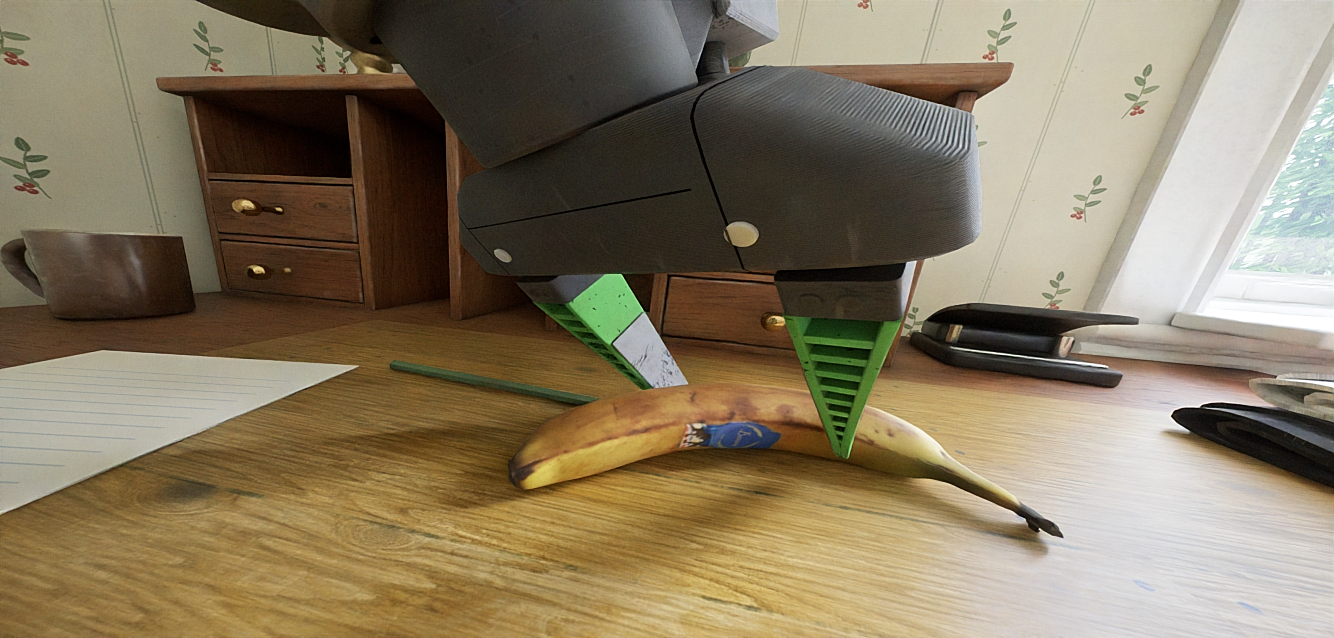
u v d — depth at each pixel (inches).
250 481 4.61
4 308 11.70
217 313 12.90
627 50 2.18
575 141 2.47
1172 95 14.26
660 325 12.87
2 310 11.47
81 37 12.96
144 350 8.89
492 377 8.62
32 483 4.26
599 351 6.01
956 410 8.54
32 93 12.24
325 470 4.91
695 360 11.09
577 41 2.07
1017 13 14.54
